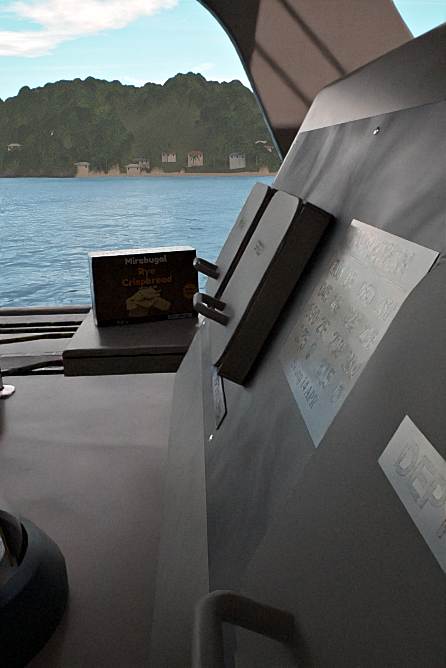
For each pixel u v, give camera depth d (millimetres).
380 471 135
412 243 228
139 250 1067
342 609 126
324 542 145
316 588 139
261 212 510
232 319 395
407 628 104
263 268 371
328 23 1323
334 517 146
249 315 370
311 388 262
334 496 151
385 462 135
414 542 113
